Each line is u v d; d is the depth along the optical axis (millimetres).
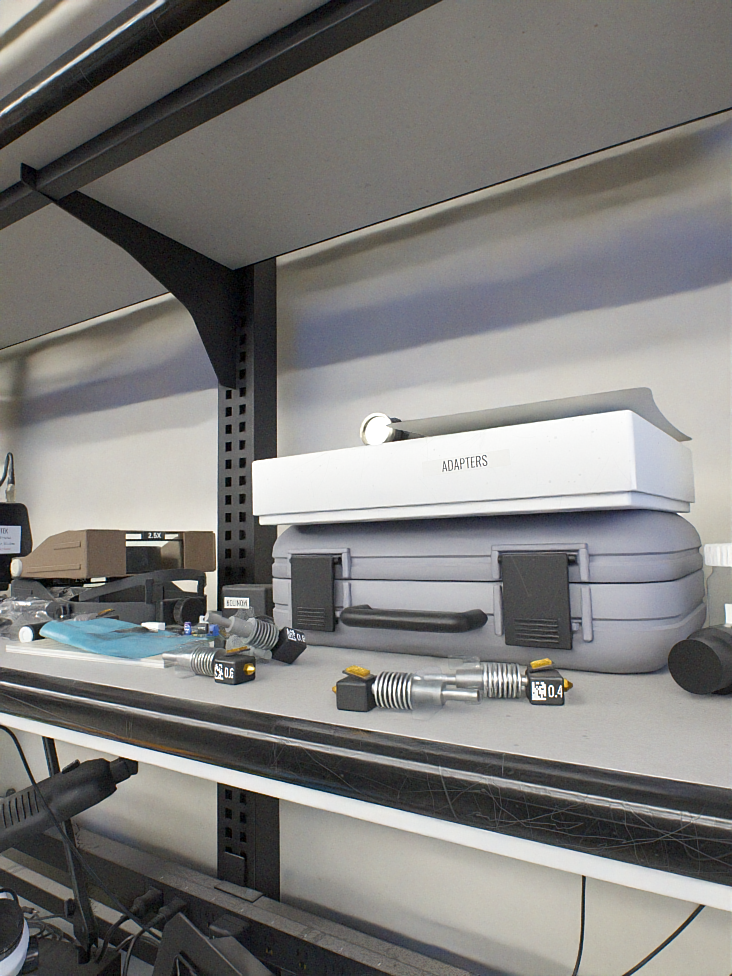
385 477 461
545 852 260
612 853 225
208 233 787
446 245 876
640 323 733
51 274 894
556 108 567
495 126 591
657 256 728
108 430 1254
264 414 881
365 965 664
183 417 1139
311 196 707
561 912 737
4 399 1474
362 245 952
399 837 856
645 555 402
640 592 397
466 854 804
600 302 759
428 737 289
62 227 763
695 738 278
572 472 380
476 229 853
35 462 1386
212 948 577
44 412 1380
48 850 972
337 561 516
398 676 331
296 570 536
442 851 821
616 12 462
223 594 725
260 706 349
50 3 1488
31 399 1411
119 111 560
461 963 797
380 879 867
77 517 1290
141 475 1191
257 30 474
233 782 353
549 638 408
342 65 512
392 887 856
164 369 1175
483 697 361
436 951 816
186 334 1149
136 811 1140
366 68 515
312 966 700
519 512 421
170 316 1176
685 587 433
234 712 340
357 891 885
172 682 414
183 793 1079
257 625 445
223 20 464
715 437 684
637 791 226
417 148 623
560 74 525
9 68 1572
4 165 635
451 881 812
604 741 277
